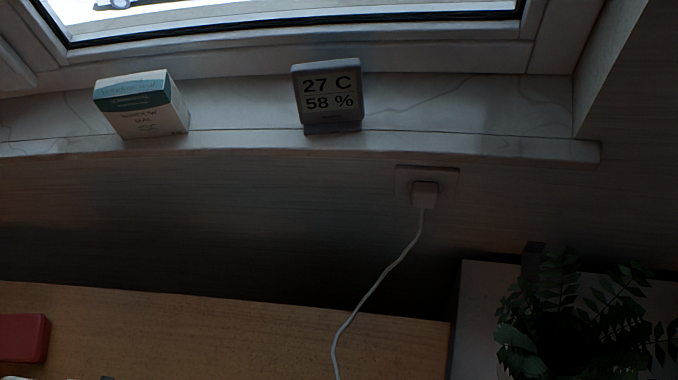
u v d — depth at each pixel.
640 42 0.401
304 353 0.864
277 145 0.687
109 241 1.252
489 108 0.586
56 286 1.075
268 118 0.699
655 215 0.624
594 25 0.484
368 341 0.827
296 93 0.626
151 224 1.105
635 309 0.555
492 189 0.688
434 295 1.114
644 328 0.547
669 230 0.644
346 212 0.868
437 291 1.089
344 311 0.850
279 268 1.186
